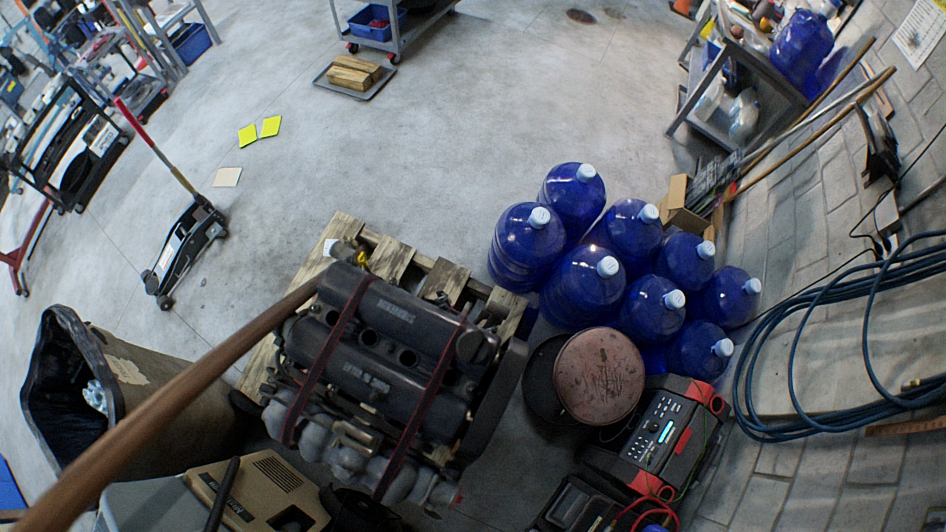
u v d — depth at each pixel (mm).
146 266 1632
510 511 1271
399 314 759
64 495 150
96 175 1895
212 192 1770
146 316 1538
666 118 1926
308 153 1828
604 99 1957
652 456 911
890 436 283
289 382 767
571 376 1007
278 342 805
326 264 1487
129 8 1339
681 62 2148
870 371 382
